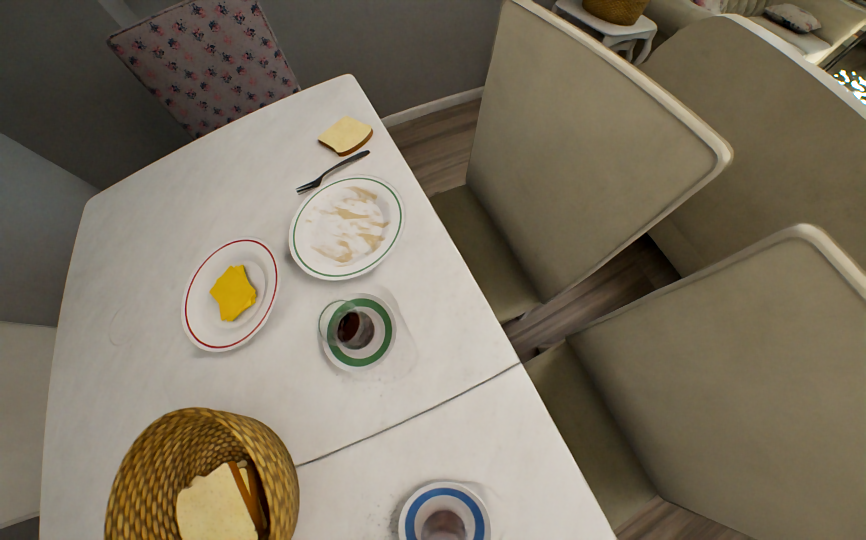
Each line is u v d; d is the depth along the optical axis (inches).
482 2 46.00
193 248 17.84
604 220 15.85
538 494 11.21
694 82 25.30
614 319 18.50
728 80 22.04
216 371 14.16
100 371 14.21
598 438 21.34
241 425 10.43
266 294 15.33
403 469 12.01
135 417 13.02
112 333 15.32
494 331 14.61
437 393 13.47
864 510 6.85
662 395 15.78
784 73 17.61
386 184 17.91
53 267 25.42
